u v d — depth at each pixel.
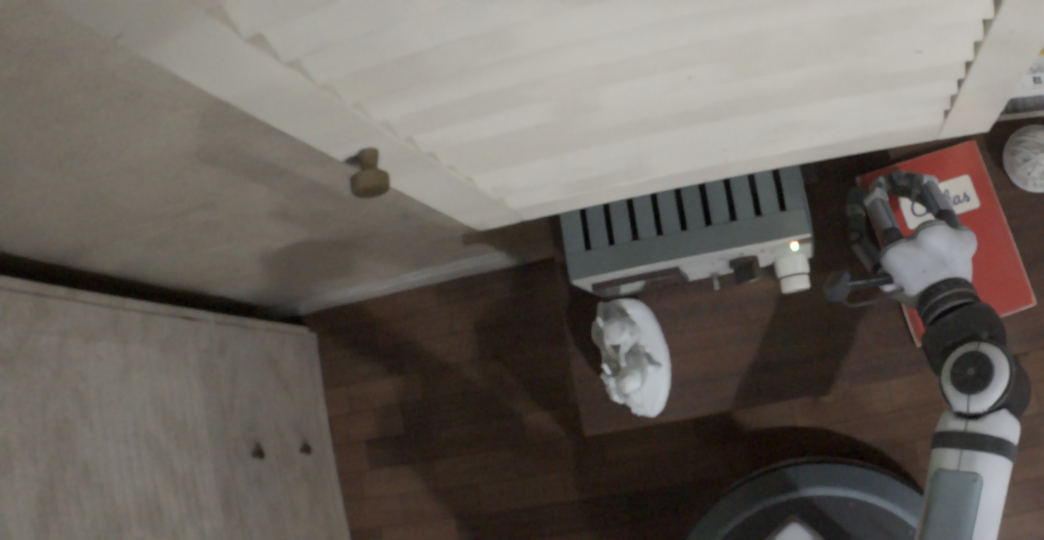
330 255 1.482
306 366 1.766
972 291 0.798
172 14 0.261
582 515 1.830
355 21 0.331
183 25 0.272
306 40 0.331
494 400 1.857
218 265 1.336
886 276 0.820
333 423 1.855
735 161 0.689
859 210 0.901
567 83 0.469
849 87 0.574
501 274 1.886
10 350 0.826
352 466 1.844
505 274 1.886
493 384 1.861
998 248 0.999
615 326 0.887
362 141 0.460
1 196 0.722
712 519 1.610
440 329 1.875
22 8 0.438
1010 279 0.996
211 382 1.376
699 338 1.005
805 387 0.998
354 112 0.418
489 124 0.502
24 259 0.951
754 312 1.007
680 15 0.408
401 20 0.338
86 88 0.605
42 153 0.679
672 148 0.639
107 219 0.942
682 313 1.008
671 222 0.866
